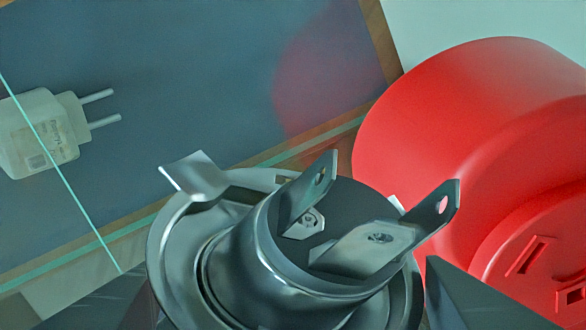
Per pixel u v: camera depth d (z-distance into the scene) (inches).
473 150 13.95
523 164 14.15
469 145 14.00
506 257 14.49
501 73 14.46
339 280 8.87
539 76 14.40
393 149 14.64
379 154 14.80
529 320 8.84
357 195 9.26
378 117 14.84
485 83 14.39
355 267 8.79
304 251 8.90
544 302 15.19
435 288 9.66
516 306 9.05
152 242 9.38
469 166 13.95
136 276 9.64
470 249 14.56
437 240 14.39
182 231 9.73
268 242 8.91
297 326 9.34
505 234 14.42
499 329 8.73
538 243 14.52
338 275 8.89
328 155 8.54
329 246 8.96
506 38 15.07
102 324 8.90
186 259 9.62
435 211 8.80
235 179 9.86
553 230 14.55
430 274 9.80
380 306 9.95
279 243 8.87
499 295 9.22
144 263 9.86
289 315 9.21
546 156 14.23
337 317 9.33
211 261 9.53
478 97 14.28
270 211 8.97
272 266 8.94
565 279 15.18
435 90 14.55
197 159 9.86
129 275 9.65
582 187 14.54
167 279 9.29
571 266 15.13
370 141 14.90
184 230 9.74
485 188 14.12
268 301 9.15
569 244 14.80
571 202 14.42
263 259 8.96
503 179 14.16
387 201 9.32
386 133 14.73
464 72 14.57
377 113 14.86
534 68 14.53
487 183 14.09
